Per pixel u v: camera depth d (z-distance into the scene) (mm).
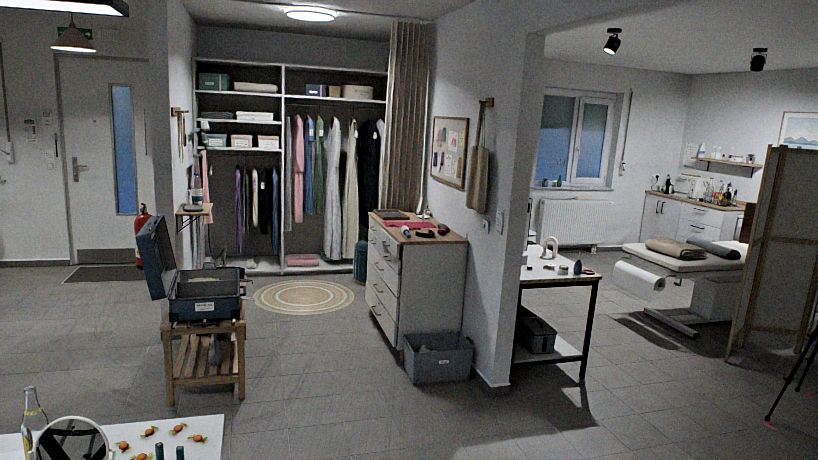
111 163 5222
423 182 4519
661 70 6755
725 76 6491
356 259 5211
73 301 4376
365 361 3642
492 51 3200
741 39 4145
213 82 4845
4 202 4992
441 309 3624
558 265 3573
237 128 5454
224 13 4410
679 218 6614
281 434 2766
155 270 2776
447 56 3935
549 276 3306
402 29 4126
